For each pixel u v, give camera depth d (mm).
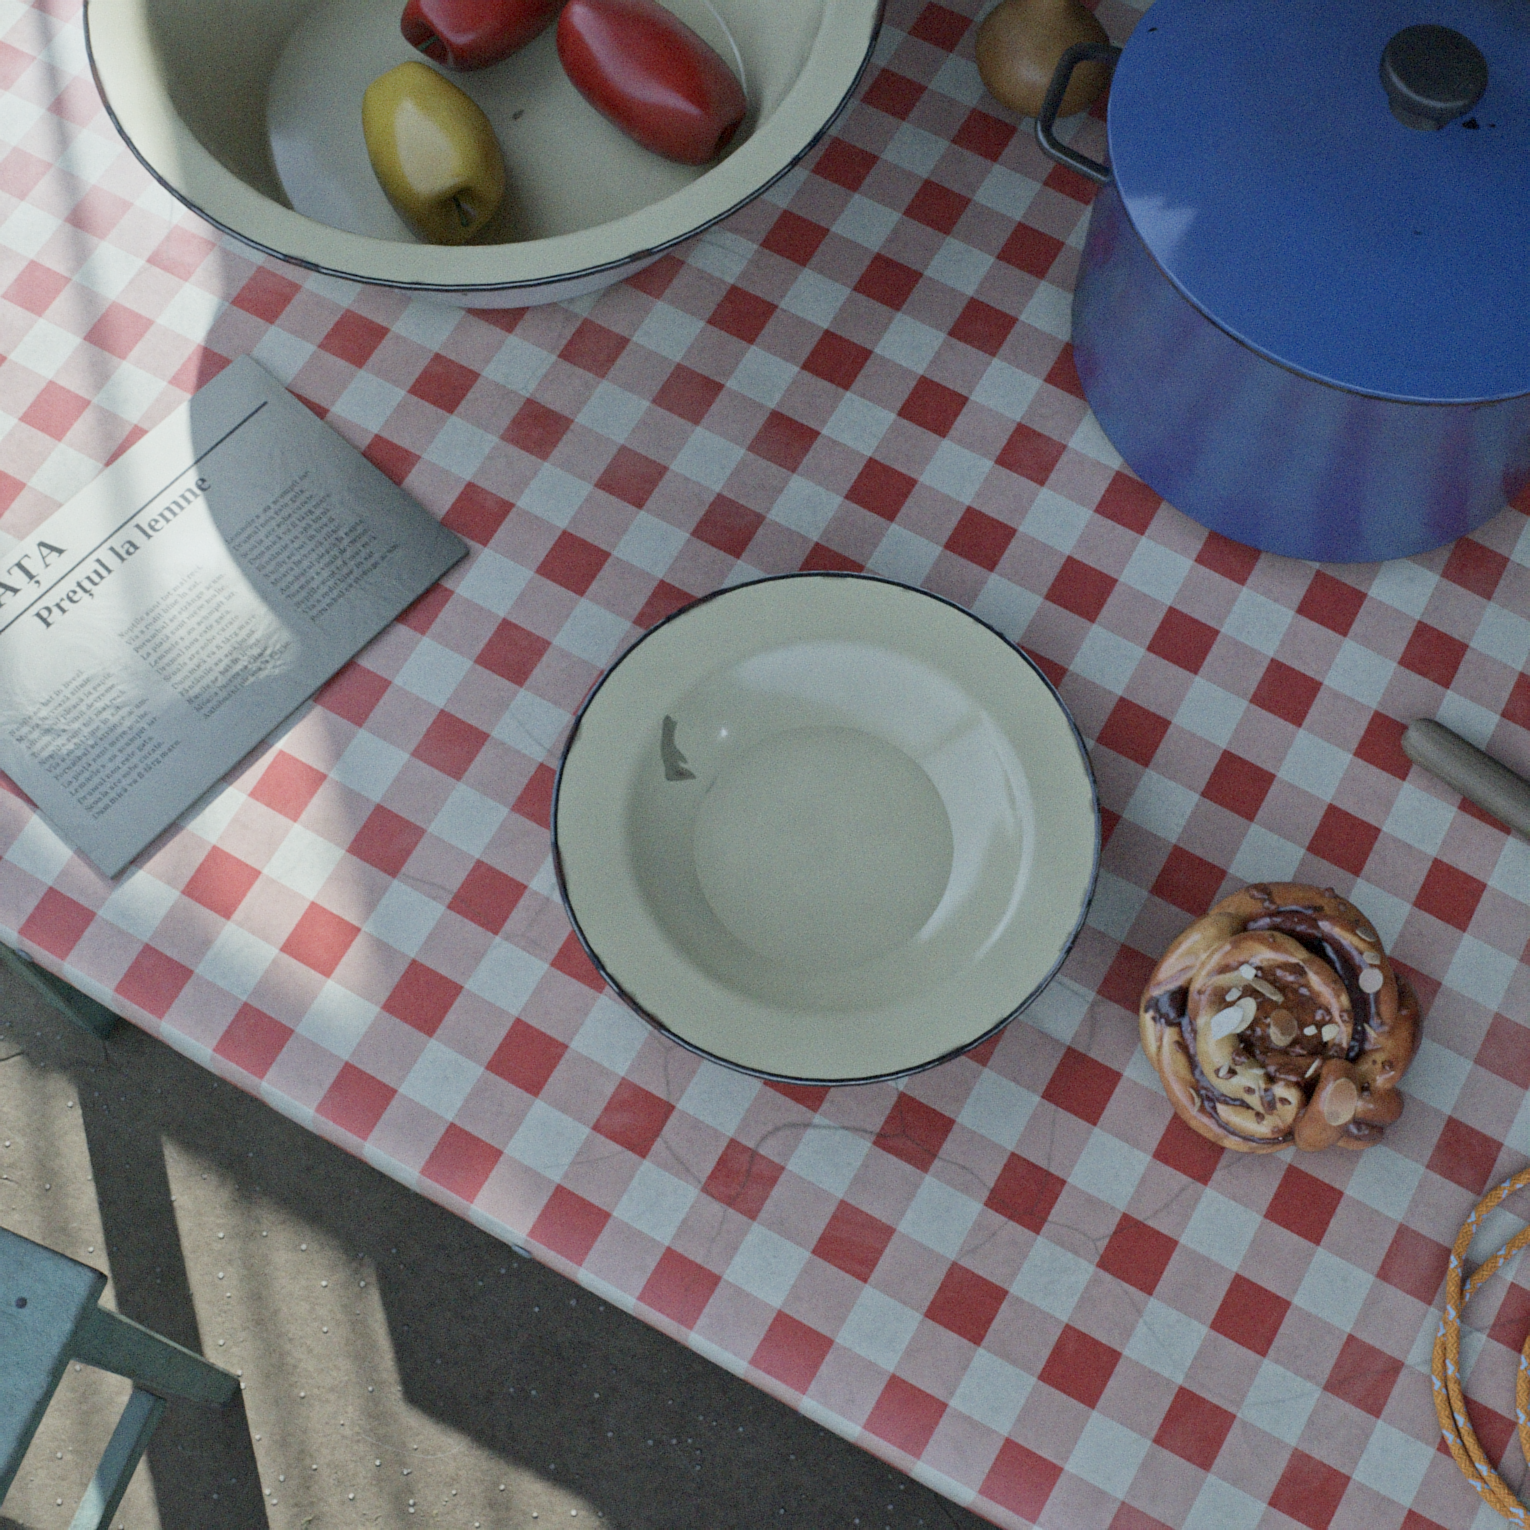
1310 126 833
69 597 942
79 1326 1140
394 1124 862
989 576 954
